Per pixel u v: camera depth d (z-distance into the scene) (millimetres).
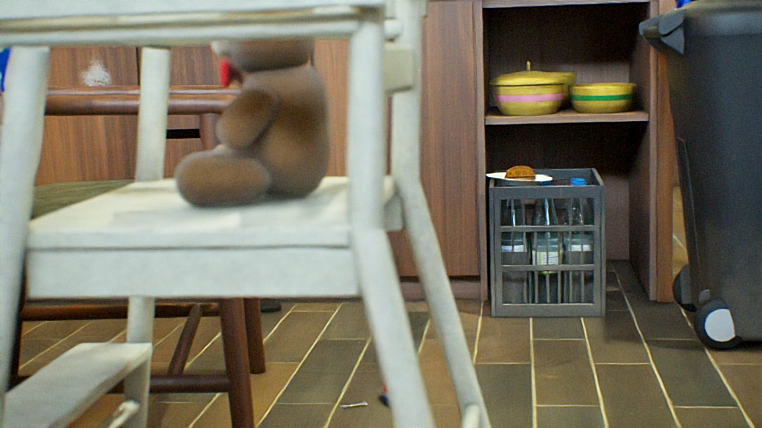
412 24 1257
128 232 978
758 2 2338
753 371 2329
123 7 922
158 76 1307
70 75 3061
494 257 2842
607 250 3549
